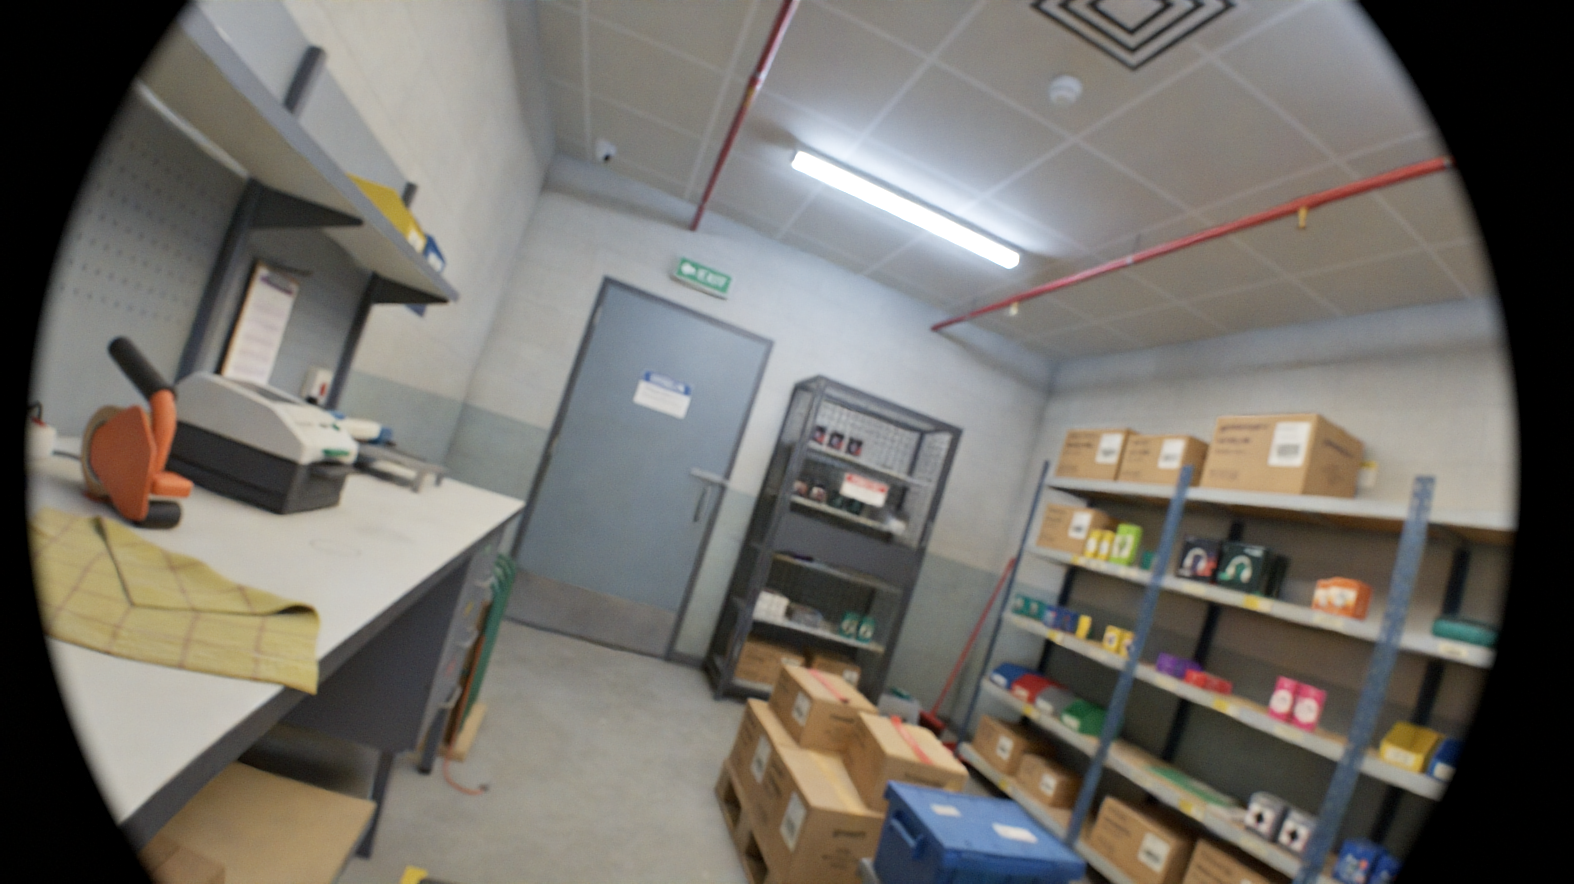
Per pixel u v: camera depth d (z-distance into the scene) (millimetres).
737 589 3827
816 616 3736
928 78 2145
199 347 1090
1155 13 1540
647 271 3827
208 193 996
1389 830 1781
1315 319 2712
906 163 2722
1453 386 2037
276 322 1354
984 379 4412
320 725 1393
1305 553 2481
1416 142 1502
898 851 1459
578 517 3766
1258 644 2557
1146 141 2061
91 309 797
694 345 3901
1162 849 2275
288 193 1127
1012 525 4472
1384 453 2266
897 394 4255
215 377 890
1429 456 2083
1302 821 1829
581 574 3780
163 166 853
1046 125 2175
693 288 3899
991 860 1321
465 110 2091
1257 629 2584
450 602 1463
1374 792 1899
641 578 3868
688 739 2868
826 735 2170
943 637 4399
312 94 1193
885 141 2611
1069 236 2853
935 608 4376
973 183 2703
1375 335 2416
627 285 3790
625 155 3480
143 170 808
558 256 3698
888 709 3854
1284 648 2440
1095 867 2716
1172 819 2516
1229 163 1999
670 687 3478
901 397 4263
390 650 1430
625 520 3833
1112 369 3993
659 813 2157
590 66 2690
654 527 3877
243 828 1119
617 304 3781
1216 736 2595
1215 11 1451
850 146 2731
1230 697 2402
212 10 794
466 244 2663
